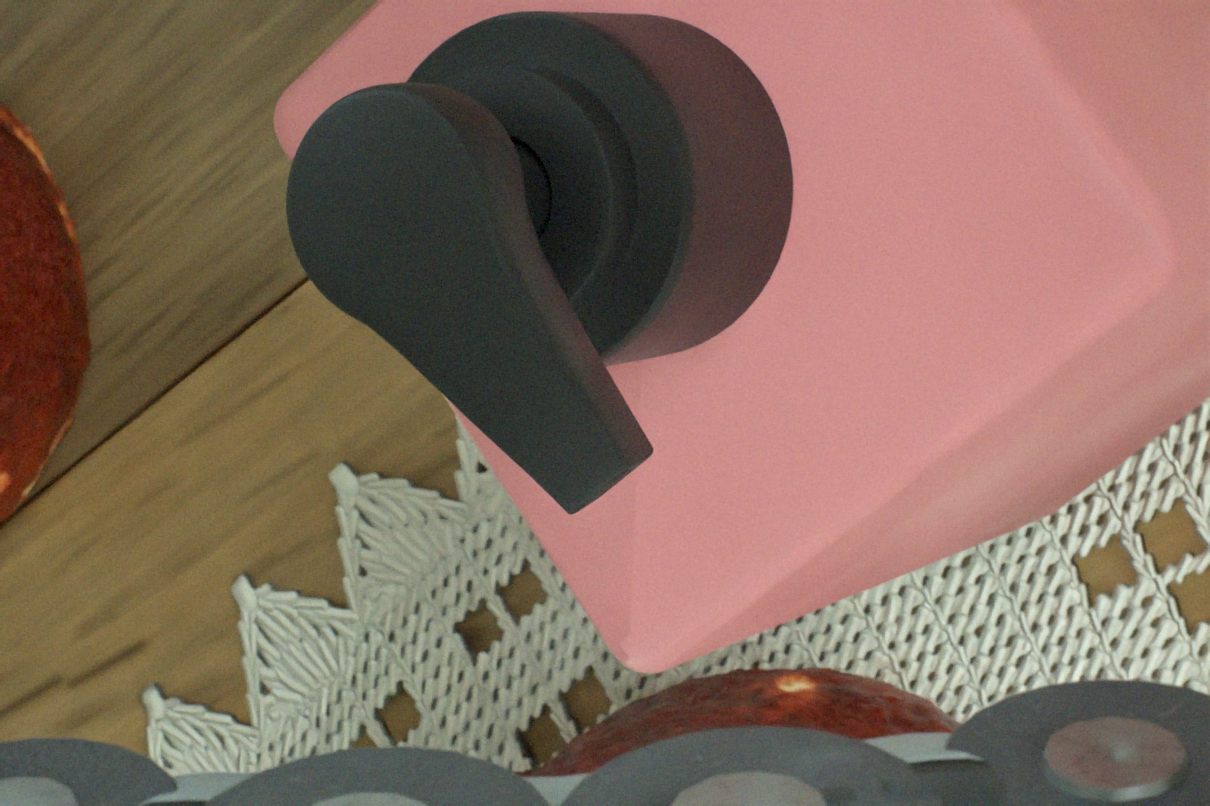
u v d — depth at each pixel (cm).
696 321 27.6
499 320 24.5
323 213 25.1
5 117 49.0
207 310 48.7
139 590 50.0
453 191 24.5
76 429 50.3
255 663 48.6
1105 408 33.5
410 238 24.7
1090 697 13.5
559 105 26.2
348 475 47.3
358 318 25.1
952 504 32.8
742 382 29.2
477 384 24.7
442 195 24.5
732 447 29.4
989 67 28.0
